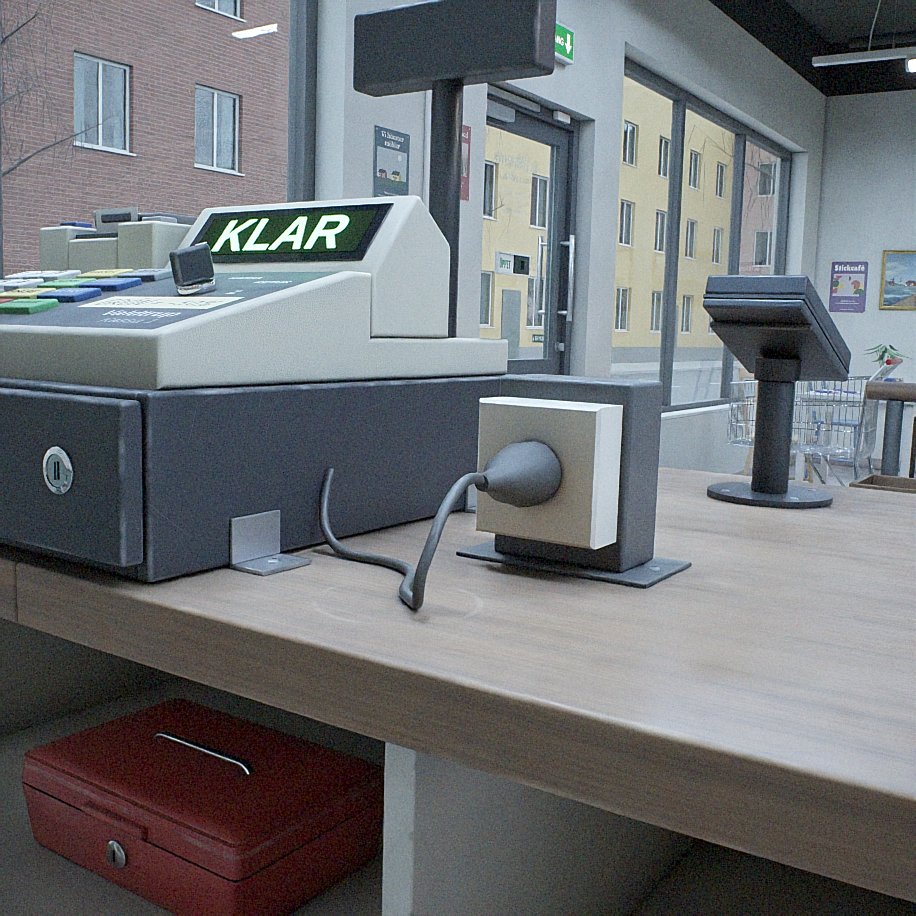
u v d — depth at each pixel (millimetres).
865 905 720
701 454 6647
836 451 4973
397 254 716
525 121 4645
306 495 643
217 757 786
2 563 599
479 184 4176
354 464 680
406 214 722
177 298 652
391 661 440
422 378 760
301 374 646
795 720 383
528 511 592
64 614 568
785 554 677
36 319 638
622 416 586
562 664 441
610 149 5136
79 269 875
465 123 4050
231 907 676
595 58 4911
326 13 3449
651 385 605
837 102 8305
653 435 614
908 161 8045
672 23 5630
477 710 415
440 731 426
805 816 342
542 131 4781
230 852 671
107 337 574
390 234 714
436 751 428
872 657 461
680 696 406
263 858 687
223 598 530
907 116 8016
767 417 891
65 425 548
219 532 584
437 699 426
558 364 5131
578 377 632
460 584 574
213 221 826
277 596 537
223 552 588
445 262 766
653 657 454
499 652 455
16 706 1030
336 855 758
